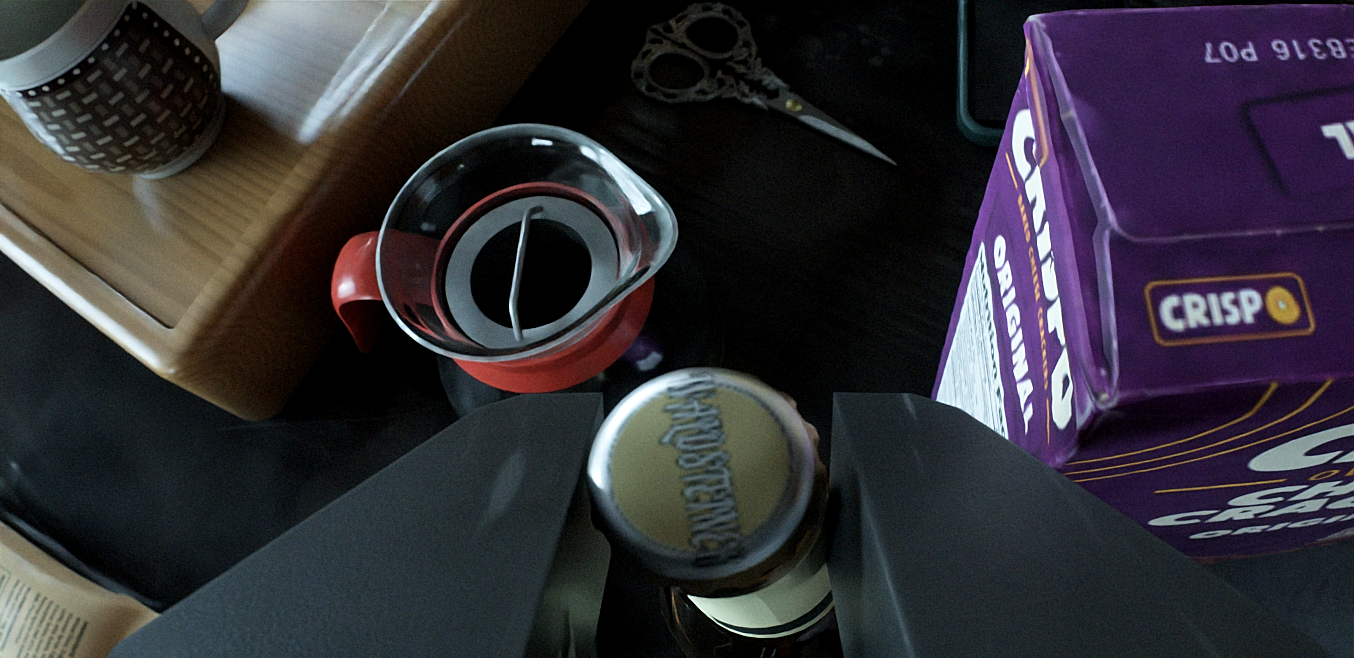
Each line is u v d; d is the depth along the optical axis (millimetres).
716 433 100
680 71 400
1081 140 122
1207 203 115
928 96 378
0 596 324
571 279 343
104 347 392
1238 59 123
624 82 402
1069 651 70
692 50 400
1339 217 111
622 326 290
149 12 286
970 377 212
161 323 313
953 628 74
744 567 95
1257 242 113
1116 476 142
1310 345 106
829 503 126
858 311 347
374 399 362
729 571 95
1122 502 164
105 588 347
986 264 184
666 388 103
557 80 408
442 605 78
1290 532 214
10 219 344
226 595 78
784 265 358
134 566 349
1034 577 80
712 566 95
